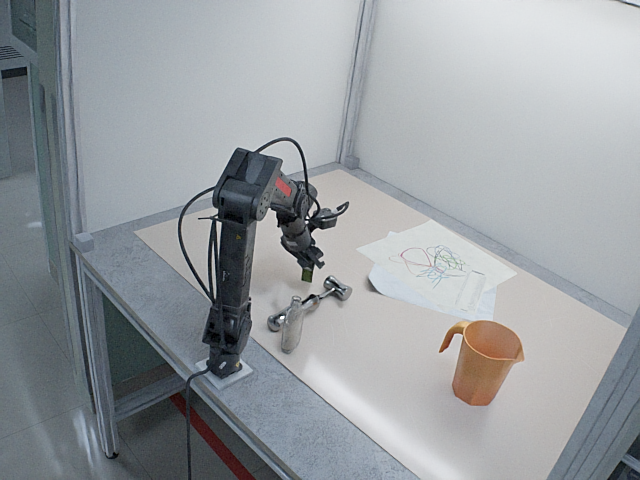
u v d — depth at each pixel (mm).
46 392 2150
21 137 4026
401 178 2014
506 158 1707
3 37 4802
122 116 1470
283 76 1794
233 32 1589
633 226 1486
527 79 1587
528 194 1688
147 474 1922
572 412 1212
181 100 1575
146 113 1516
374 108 2010
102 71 1372
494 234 1811
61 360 2305
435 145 1875
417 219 1859
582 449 591
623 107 1419
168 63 1493
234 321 1117
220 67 1615
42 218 2623
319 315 1393
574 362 1356
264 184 1017
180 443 2057
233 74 1658
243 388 1168
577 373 1323
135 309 1324
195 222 1672
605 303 1594
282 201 1185
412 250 1695
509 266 1691
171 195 1702
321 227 1391
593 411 560
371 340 1340
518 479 1047
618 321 1527
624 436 563
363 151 2102
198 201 1782
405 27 1823
